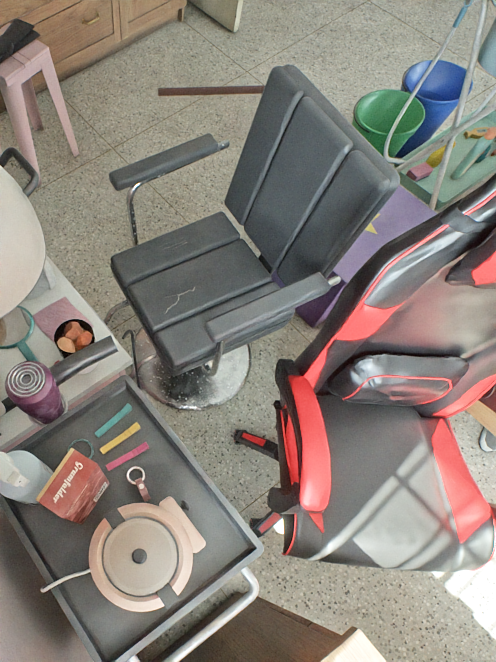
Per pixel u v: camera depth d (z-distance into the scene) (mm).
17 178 2018
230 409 1559
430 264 607
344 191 837
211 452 1507
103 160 2031
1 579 732
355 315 703
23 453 584
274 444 1376
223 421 1545
